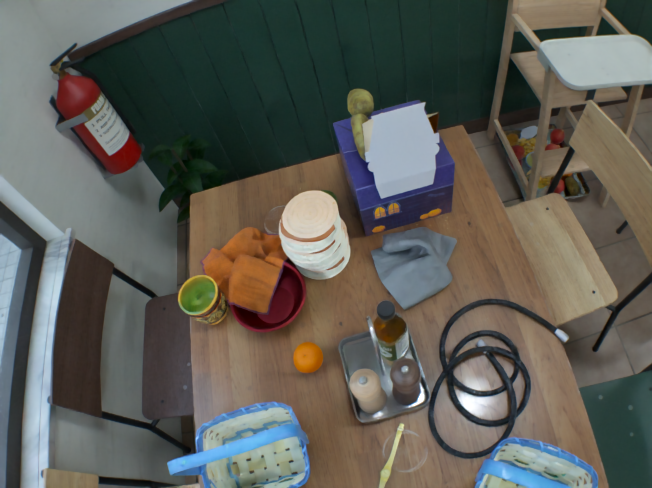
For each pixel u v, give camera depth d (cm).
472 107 188.8
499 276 85.8
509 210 126.2
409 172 81.7
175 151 150.6
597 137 99.7
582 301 107.0
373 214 90.9
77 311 105.3
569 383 71.7
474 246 90.4
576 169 147.5
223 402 84.4
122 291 145.5
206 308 86.1
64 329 99.0
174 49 142.3
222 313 91.1
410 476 70.3
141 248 168.0
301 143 193.2
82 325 105.6
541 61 119.4
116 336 134.1
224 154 190.6
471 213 94.6
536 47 121.4
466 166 101.4
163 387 120.2
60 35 126.6
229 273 98.6
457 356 76.6
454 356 78.1
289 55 153.8
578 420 67.9
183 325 129.5
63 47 130.8
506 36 143.1
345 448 75.3
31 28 113.6
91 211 136.7
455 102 185.0
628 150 90.2
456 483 67.9
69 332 100.3
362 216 90.6
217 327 93.4
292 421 74.7
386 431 75.4
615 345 139.0
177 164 158.1
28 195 104.9
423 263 84.9
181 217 175.2
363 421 74.6
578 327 146.1
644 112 189.0
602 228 163.4
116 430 118.0
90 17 124.5
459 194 97.8
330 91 171.1
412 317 85.6
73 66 118.8
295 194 107.6
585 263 112.1
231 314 94.3
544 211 123.4
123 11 126.0
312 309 91.0
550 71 117.4
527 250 118.4
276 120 179.5
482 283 85.9
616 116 191.2
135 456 122.9
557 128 194.6
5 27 100.2
